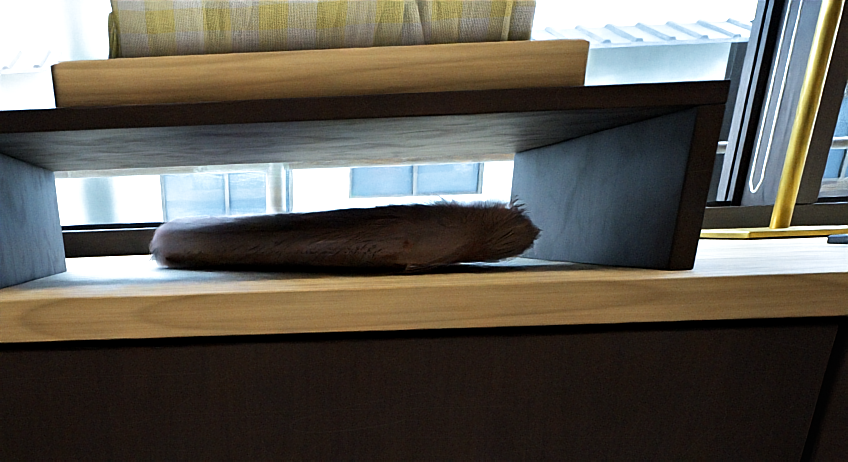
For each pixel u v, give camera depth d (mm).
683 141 343
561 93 330
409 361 342
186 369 346
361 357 342
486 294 327
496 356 341
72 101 344
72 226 1001
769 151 900
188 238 524
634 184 384
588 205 433
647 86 328
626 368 342
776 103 901
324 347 341
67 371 347
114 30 347
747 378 343
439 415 353
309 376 346
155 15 331
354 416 354
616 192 402
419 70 336
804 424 351
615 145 401
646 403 348
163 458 364
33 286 416
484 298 328
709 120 333
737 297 326
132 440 361
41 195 505
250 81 339
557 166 470
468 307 330
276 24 332
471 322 332
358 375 346
